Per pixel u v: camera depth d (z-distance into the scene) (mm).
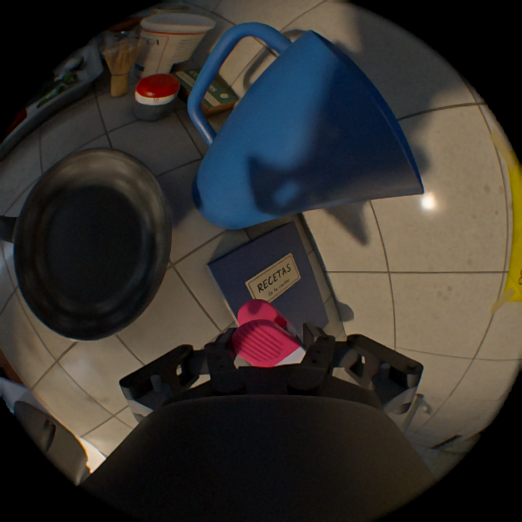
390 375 55
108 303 154
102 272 153
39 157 79
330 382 59
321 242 310
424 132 91
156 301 192
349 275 301
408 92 70
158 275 160
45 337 101
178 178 204
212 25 71
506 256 54
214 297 231
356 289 306
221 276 218
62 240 123
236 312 228
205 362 102
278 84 56
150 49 79
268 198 130
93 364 139
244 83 191
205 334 223
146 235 178
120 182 156
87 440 92
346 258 287
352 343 90
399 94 80
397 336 275
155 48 81
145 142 174
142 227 177
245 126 88
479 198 72
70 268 130
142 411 52
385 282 247
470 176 71
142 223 177
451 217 117
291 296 277
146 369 72
